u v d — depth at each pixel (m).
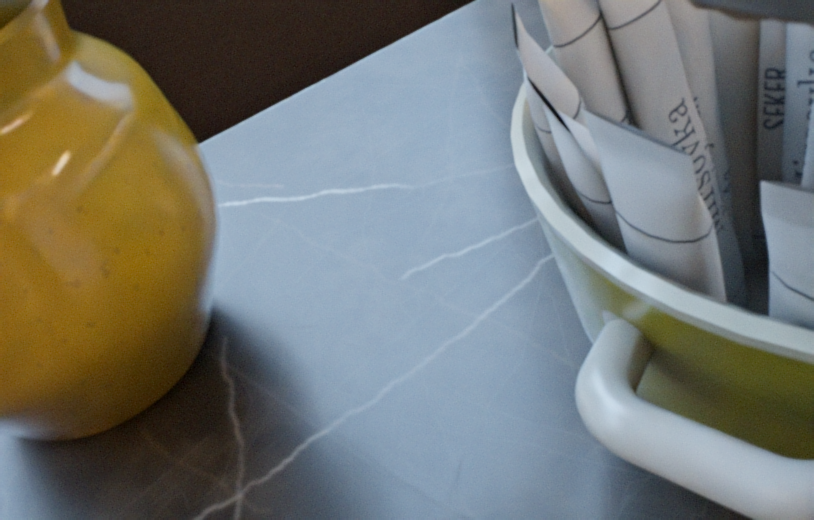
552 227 0.113
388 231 0.241
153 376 0.194
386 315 0.213
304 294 0.228
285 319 0.222
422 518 0.165
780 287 0.089
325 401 0.196
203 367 0.215
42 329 0.159
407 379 0.195
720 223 0.160
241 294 0.235
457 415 0.183
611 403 0.096
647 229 0.097
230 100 0.709
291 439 0.189
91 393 0.179
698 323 0.095
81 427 0.195
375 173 0.266
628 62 0.141
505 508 0.163
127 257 0.166
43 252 0.154
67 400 0.176
